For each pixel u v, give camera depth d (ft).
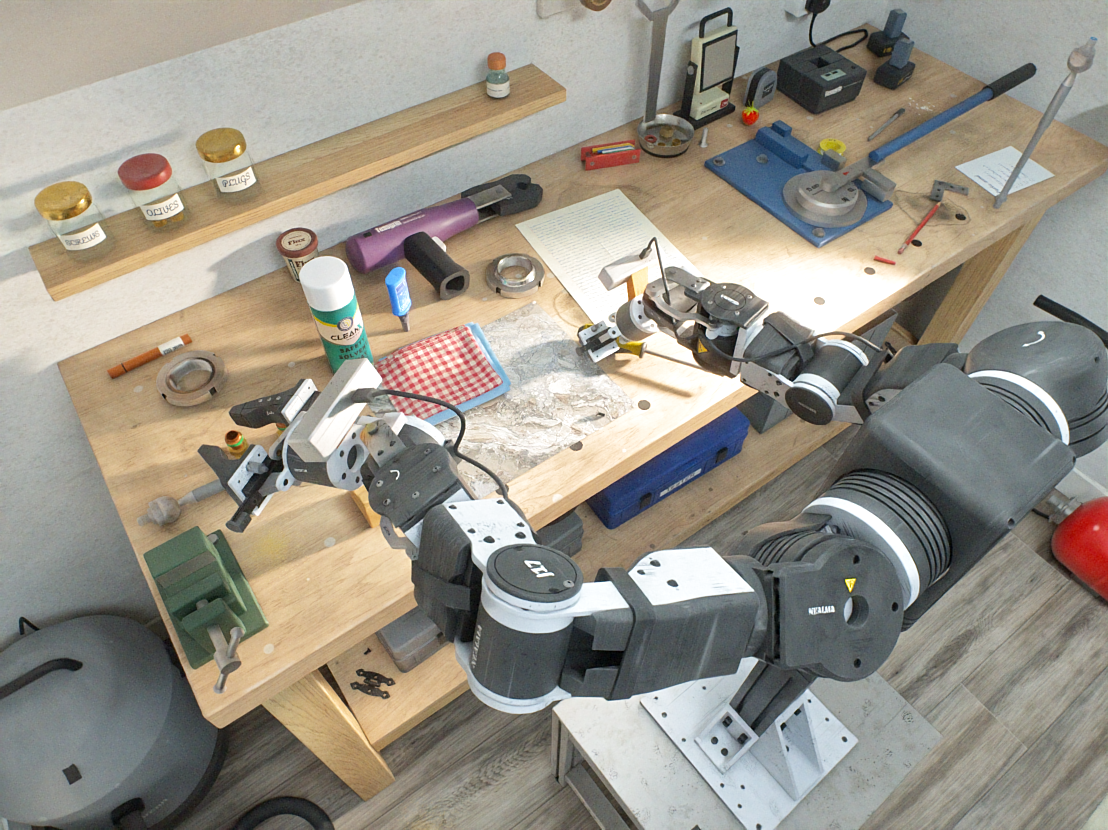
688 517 5.337
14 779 3.780
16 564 4.321
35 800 3.841
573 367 3.607
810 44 5.454
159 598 2.905
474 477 3.234
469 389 3.434
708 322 2.843
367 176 3.580
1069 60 3.652
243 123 3.394
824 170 4.330
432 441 1.999
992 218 4.294
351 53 3.473
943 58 5.522
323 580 2.953
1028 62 5.060
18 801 3.837
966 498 1.676
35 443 3.862
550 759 5.127
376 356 3.651
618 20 4.266
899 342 6.346
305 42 3.315
